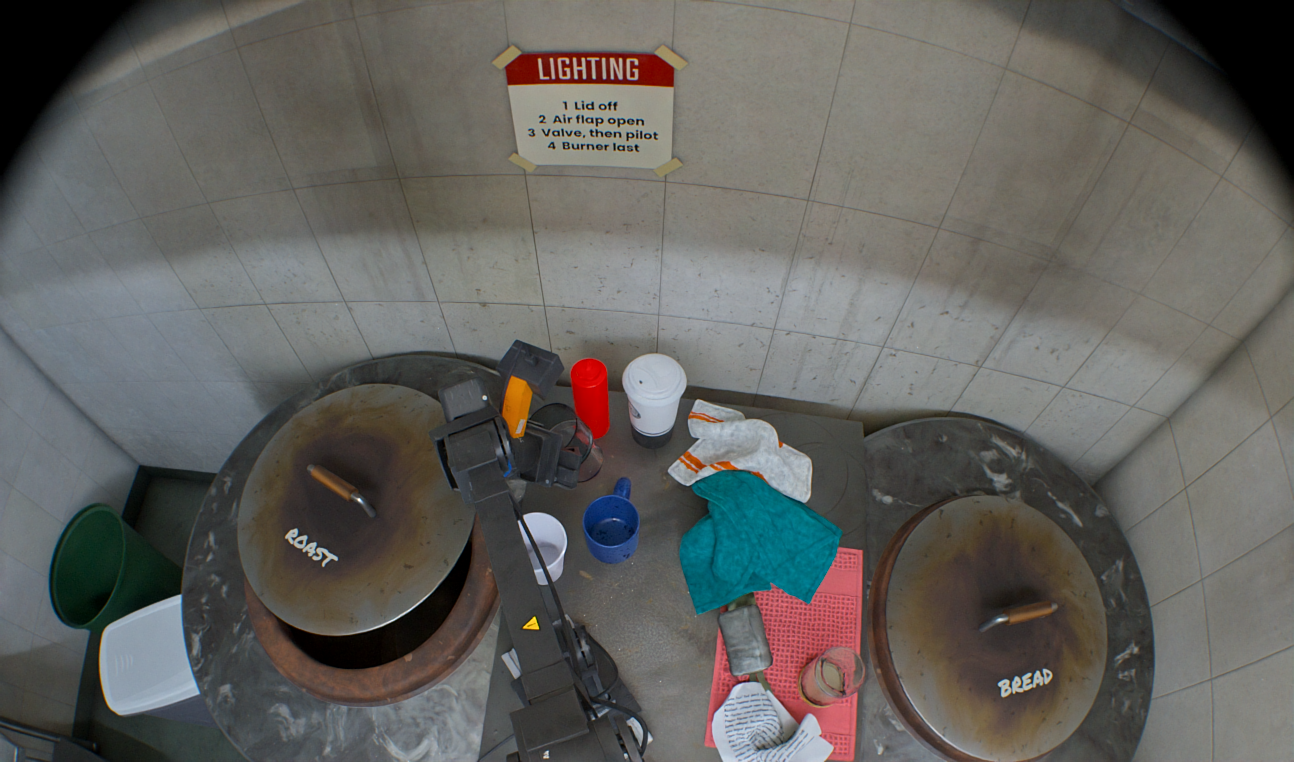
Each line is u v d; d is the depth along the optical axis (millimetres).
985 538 1036
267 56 610
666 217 909
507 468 700
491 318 1170
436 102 724
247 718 939
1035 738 910
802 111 700
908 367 1152
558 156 810
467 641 988
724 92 691
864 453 1147
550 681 464
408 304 1142
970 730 918
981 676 944
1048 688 934
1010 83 575
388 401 1119
